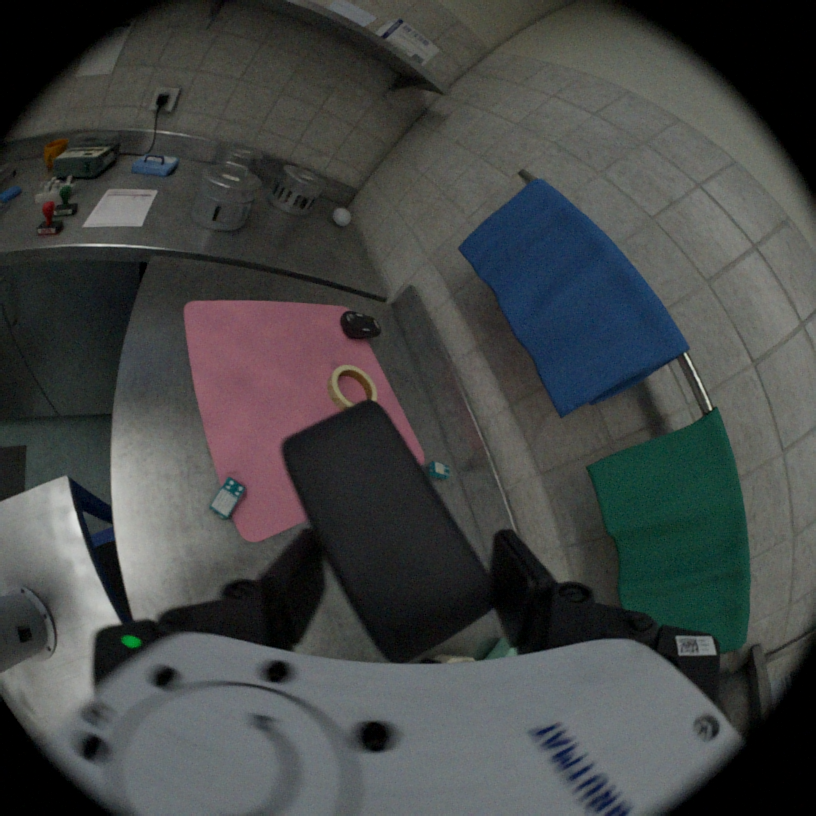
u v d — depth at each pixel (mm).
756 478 163
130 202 324
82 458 662
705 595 166
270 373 413
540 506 477
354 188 892
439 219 624
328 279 629
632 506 277
